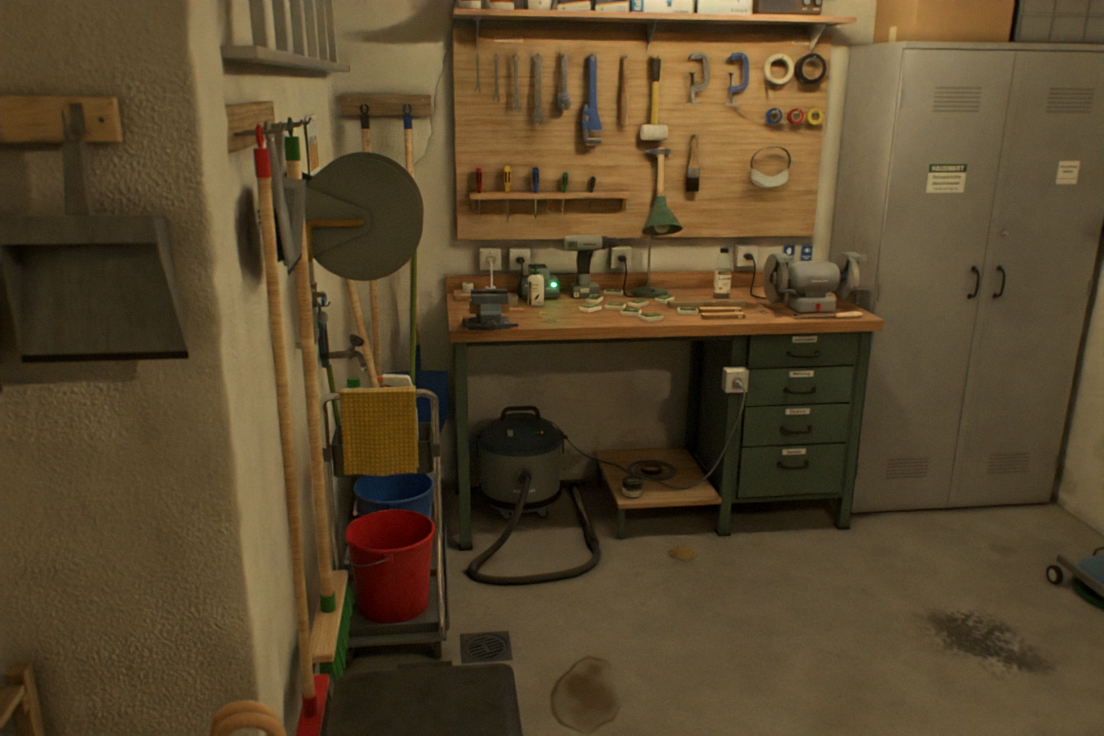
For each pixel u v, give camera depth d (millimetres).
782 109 3648
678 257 3817
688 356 3954
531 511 3623
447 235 3661
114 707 1528
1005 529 3652
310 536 2614
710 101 3601
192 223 1319
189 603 1498
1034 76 3310
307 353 2137
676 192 3691
